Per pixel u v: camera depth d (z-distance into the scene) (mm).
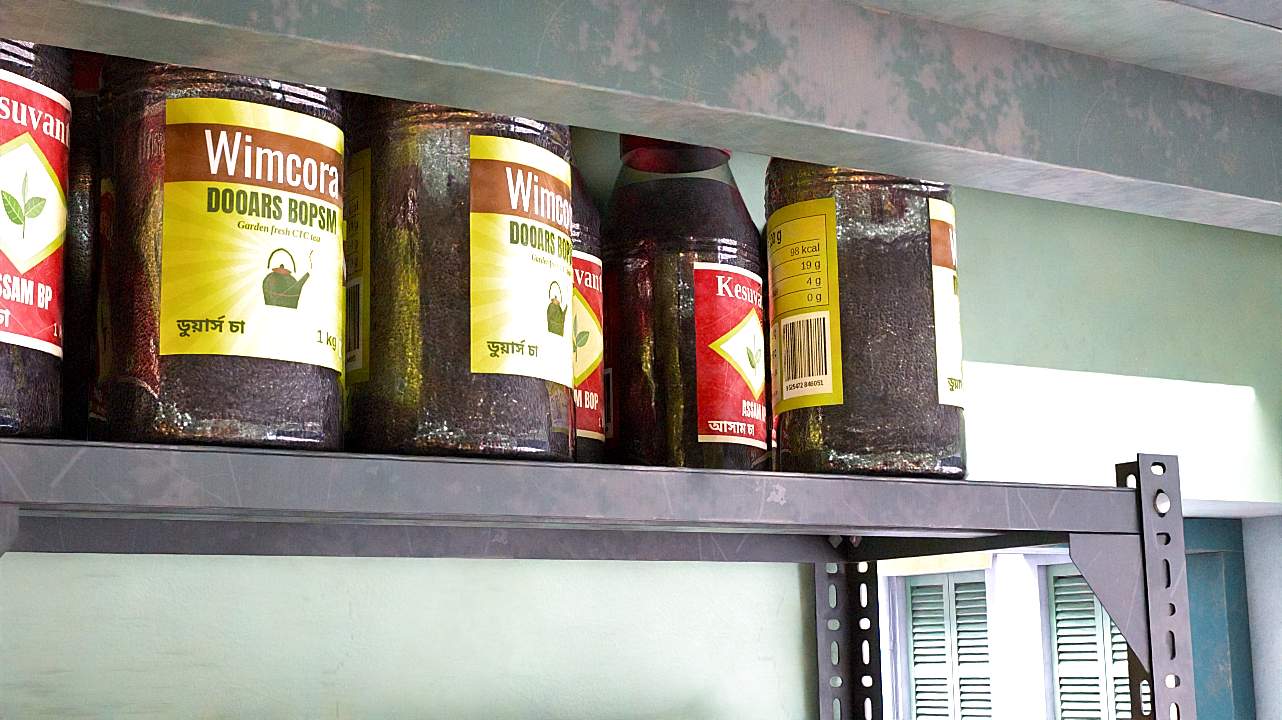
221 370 936
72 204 1154
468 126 1038
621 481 1039
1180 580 1260
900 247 1189
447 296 1022
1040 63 1115
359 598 1364
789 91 1007
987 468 1714
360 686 1353
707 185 1410
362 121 1067
